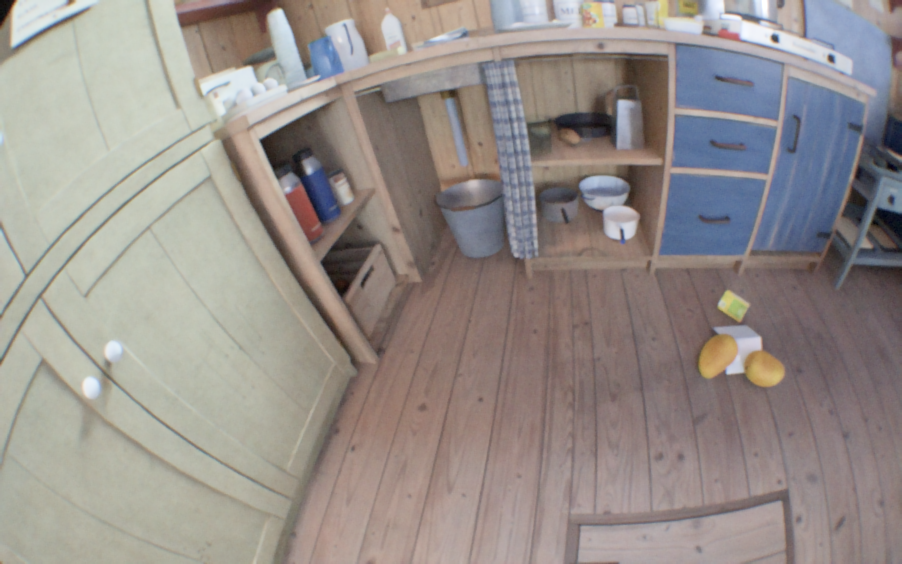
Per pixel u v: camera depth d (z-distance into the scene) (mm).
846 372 652
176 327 459
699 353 901
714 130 751
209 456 484
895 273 802
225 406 557
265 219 727
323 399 886
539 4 876
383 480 805
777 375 704
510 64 739
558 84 1197
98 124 239
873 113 661
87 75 173
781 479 543
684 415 775
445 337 1156
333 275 1375
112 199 303
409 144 1270
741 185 842
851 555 262
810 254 946
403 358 1119
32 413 129
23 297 138
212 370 537
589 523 637
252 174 633
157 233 412
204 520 423
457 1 990
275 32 738
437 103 1338
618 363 949
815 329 813
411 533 686
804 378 713
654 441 748
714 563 466
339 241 1314
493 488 751
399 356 1128
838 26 483
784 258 975
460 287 1335
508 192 1012
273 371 714
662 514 604
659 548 544
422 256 1417
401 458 850
